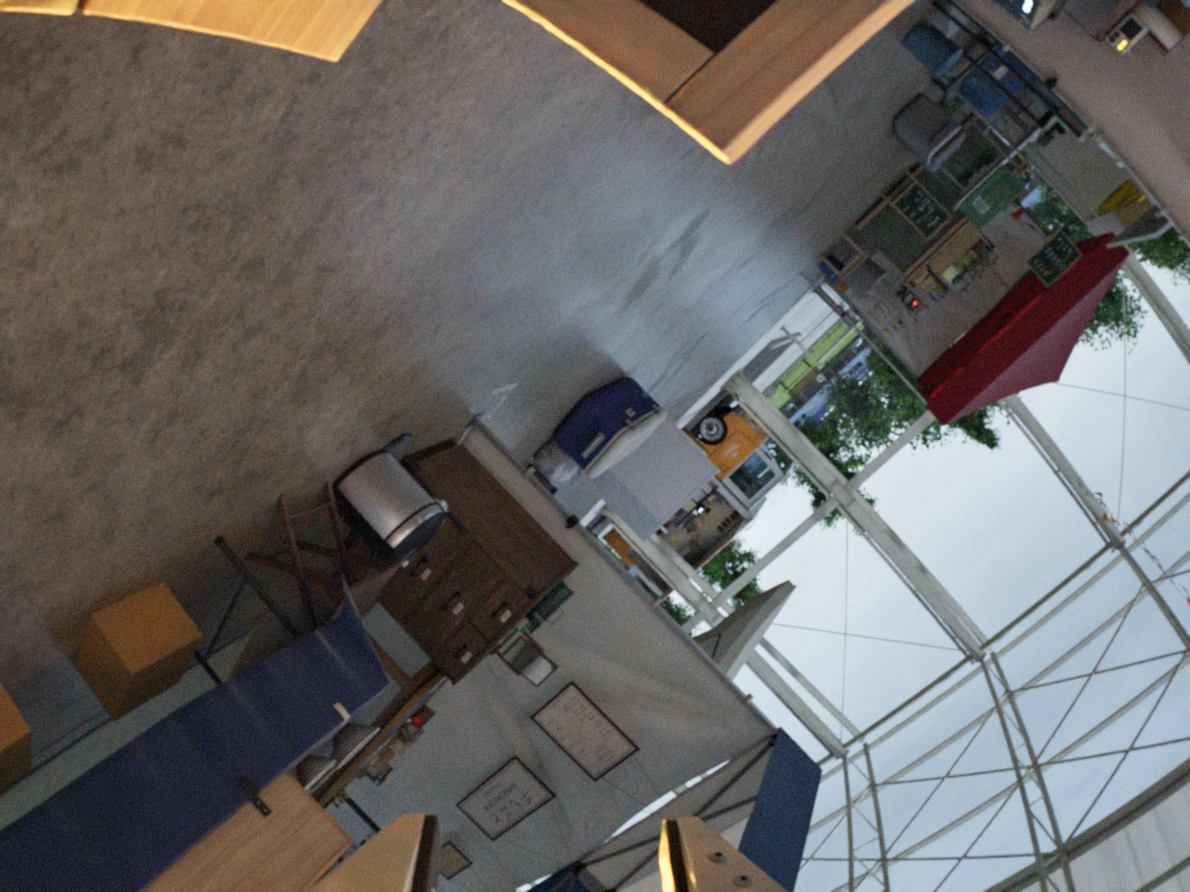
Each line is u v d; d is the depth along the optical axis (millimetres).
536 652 3489
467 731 4110
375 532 2595
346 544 3248
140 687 1851
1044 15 1933
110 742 2533
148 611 1899
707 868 100
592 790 3939
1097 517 10512
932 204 6686
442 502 2837
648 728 3688
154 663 1824
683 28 105
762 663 13463
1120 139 2309
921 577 11962
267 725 1810
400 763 4375
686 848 105
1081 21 2133
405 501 2635
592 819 4020
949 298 9760
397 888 91
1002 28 2297
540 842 4250
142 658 1792
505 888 4494
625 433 4738
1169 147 2197
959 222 6901
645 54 107
